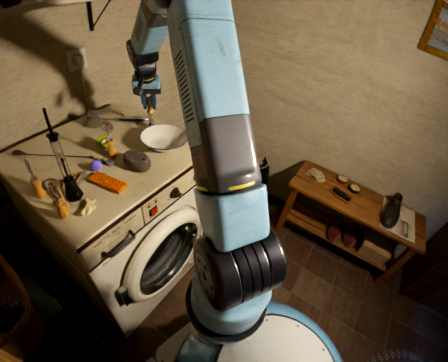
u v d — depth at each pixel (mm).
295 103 1585
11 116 848
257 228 400
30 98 881
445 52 1011
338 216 1862
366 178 1588
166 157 899
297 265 1625
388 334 1343
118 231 723
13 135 887
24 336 638
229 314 447
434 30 994
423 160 1336
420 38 1051
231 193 373
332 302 1462
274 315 665
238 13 1460
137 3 1063
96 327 1188
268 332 604
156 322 1258
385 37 1135
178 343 1019
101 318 1225
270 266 411
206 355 593
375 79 1265
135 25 602
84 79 1041
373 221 1373
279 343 578
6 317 725
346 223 1753
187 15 326
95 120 958
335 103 1451
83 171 770
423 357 1240
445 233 1360
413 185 1439
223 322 449
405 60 1140
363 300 1491
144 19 531
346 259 1707
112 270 796
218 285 376
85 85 1059
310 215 1764
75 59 938
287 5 1295
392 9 1051
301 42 1367
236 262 392
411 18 1027
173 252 1229
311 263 1649
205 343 611
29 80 846
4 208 934
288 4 1290
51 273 1348
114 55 1107
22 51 773
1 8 586
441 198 1379
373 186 1589
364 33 1177
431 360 1227
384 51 1171
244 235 391
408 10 1015
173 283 1362
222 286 374
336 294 1504
